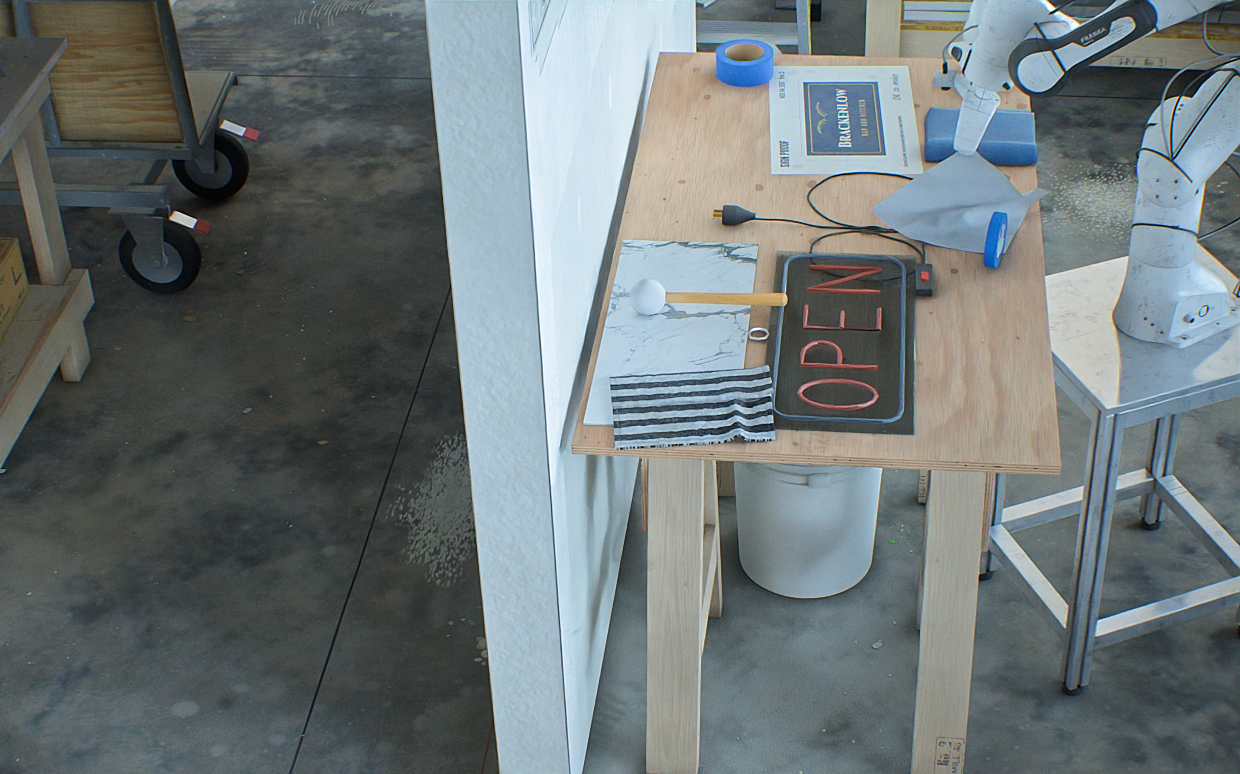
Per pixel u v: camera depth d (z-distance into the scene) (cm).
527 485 316.1
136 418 461.3
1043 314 345.4
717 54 414.9
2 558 424.0
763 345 341.4
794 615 401.0
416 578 414.3
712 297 346.8
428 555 419.8
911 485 431.4
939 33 552.3
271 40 610.0
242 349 481.3
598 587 380.3
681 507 347.6
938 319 345.4
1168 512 420.8
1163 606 377.9
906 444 318.7
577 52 324.8
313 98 579.3
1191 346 354.0
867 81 413.5
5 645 402.6
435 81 277.4
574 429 339.9
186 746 378.9
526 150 281.9
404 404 461.5
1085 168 532.3
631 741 375.8
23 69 424.7
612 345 342.6
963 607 346.8
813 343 338.9
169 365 477.4
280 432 455.0
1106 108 557.5
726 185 383.0
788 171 386.1
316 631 402.8
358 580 414.4
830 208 375.1
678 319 347.9
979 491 338.6
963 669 351.1
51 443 455.1
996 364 334.5
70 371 472.1
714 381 331.8
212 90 514.9
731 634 397.5
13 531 430.9
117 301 500.0
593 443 322.1
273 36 612.1
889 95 408.5
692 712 362.0
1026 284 352.8
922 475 422.9
